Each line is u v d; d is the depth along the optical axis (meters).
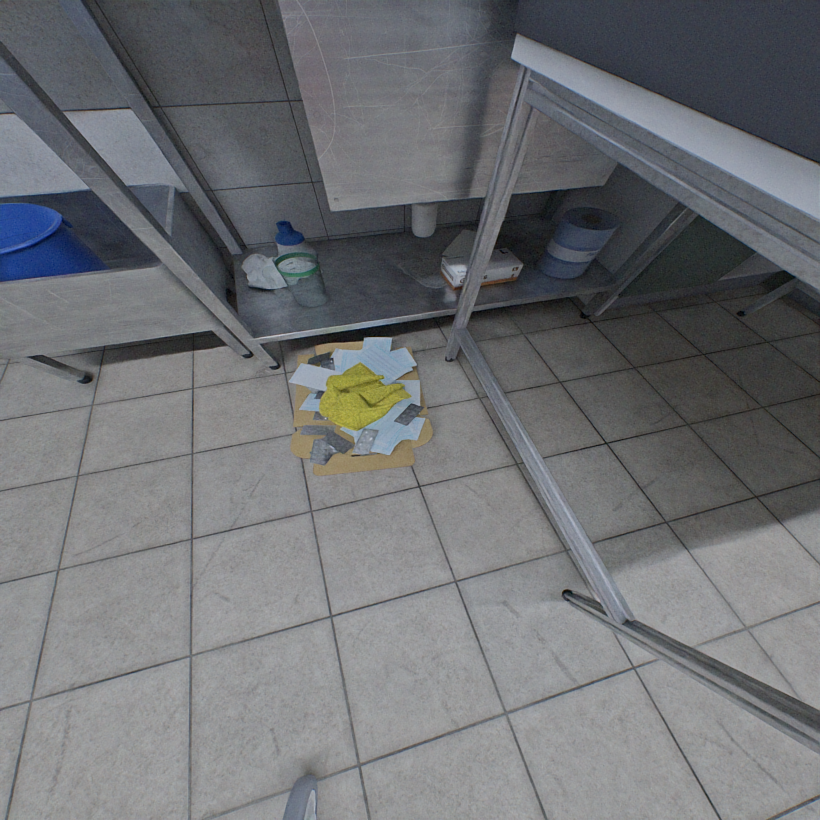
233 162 0.822
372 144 0.441
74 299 0.652
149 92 0.666
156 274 0.640
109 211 0.840
